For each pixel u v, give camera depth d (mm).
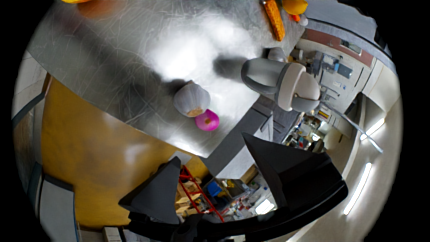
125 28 76
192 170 2016
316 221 1303
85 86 78
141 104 136
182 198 1444
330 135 4945
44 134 298
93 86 85
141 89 127
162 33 104
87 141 706
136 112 137
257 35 182
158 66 125
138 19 78
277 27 180
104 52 76
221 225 51
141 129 154
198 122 178
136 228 61
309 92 114
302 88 119
